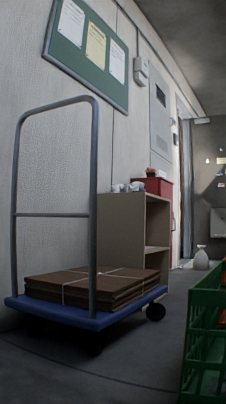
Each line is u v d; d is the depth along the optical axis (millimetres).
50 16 1173
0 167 976
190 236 3737
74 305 856
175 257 2885
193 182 3788
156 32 2680
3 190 989
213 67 3307
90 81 1485
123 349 862
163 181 1908
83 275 1067
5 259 982
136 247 1373
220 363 472
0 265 958
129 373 685
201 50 2948
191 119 3823
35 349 810
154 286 1168
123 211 1423
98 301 823
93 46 1509
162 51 2816
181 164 3960
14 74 1015
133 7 2155
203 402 471
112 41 1724
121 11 1923
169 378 647
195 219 3682
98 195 1498
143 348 871
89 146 1514
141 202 1383
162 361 761
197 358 659
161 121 2595
